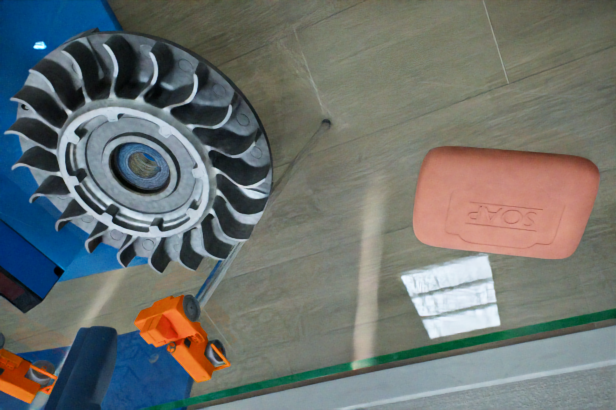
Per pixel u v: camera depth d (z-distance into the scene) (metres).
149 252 0.400
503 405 1.327
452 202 0.333
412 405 1.430
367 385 1.519
